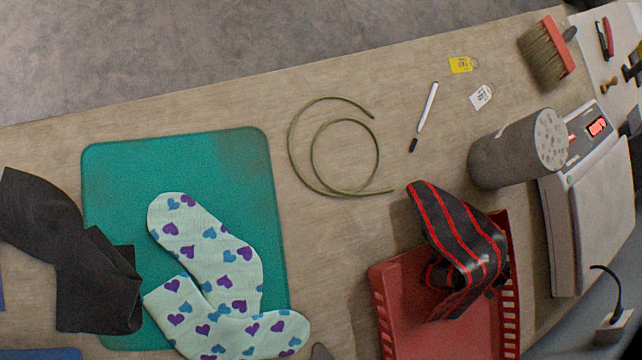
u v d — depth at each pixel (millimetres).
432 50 648
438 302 479
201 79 1570
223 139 593
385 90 621
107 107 616
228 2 1698
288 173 575
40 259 516
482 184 532
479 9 1695
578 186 425
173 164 580
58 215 525
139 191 565
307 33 1641
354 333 476
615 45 797
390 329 426
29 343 472
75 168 580
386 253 522
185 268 522
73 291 504
